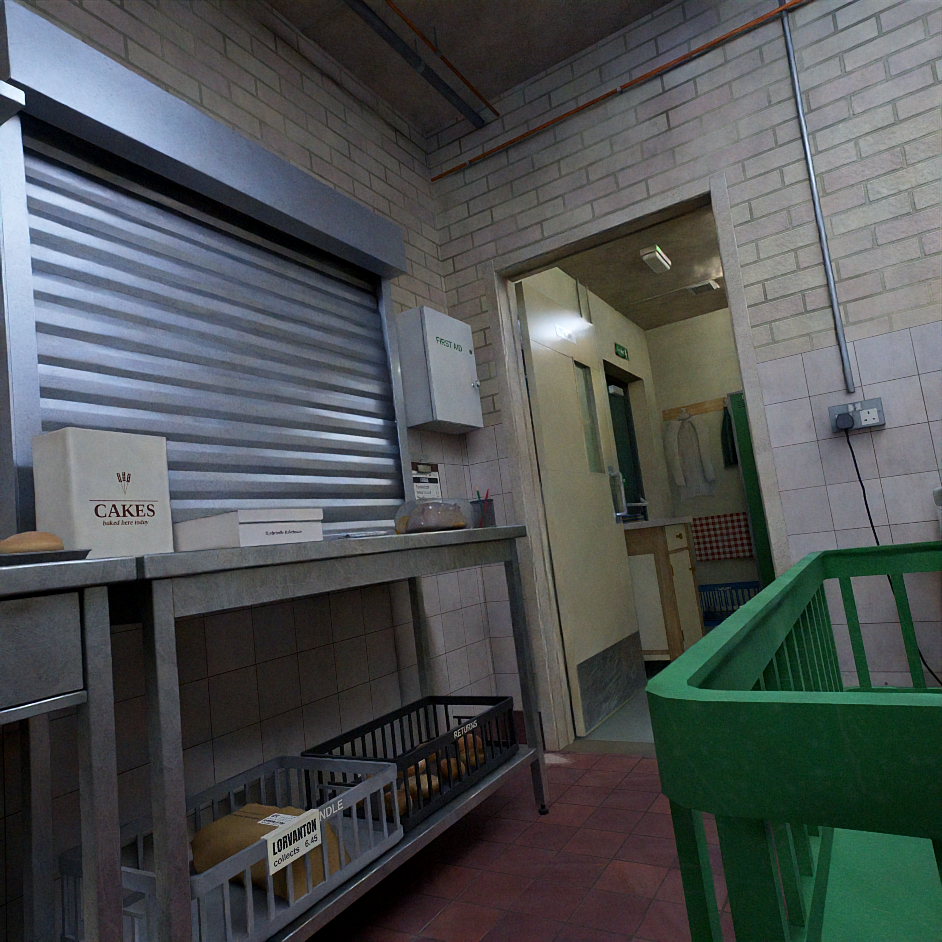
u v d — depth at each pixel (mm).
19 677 921
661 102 2562
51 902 1266
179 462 1657
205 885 1118
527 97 2865
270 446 1931
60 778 1384
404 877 1803
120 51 1797
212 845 1427
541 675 2729
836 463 2216
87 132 1545
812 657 503
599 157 2685
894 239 2156
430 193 3089
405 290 2774
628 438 5693
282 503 1910
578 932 1461
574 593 2956
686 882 193
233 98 2119
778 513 2288
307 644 2000
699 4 2502
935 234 2101
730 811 169
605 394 4779
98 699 1000
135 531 1330
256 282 2030
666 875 1650
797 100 2298
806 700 163
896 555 651
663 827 1907
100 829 975
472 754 1974
